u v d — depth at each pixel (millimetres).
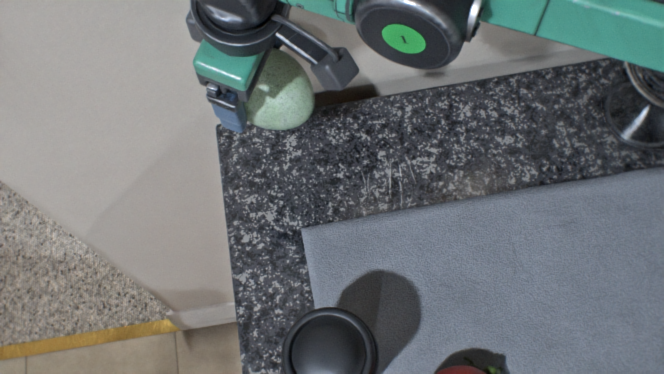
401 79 660
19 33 513
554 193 584
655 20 285
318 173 612
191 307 1376
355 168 611
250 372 552
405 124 623
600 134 605
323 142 623
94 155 711
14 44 524
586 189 583
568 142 604
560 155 600
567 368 533
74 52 544
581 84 624
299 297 572
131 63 570
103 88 598
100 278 1552
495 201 586
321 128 628
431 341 547
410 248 576
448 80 676
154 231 944
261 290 576
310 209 600
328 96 670
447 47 302
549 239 568
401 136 619
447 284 563
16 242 1600
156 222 914
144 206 857
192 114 663
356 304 563
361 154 615
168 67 583
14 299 1549
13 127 636
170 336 1489
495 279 562
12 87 576
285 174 614
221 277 1206
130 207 853
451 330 549
